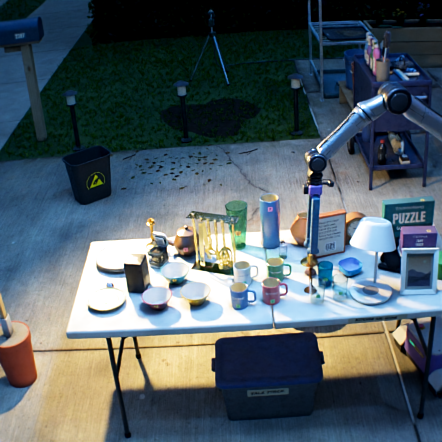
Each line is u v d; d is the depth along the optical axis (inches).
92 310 118.49
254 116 273.17
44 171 242.34
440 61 314.56
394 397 133.07
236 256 130.36
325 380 139.61
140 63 351.20
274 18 391.35
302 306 115.11
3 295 175.49
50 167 244.96
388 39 185.87
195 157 242.24
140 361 149.50
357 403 132.78
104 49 384.88
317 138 249.28
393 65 206.88
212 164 236.06
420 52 312.66
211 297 119.44
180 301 119.08
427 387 134.41
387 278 120.03
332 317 111.90
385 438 123.70
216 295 119.85
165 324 113.69
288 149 242.45
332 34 281.89
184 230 130.25
